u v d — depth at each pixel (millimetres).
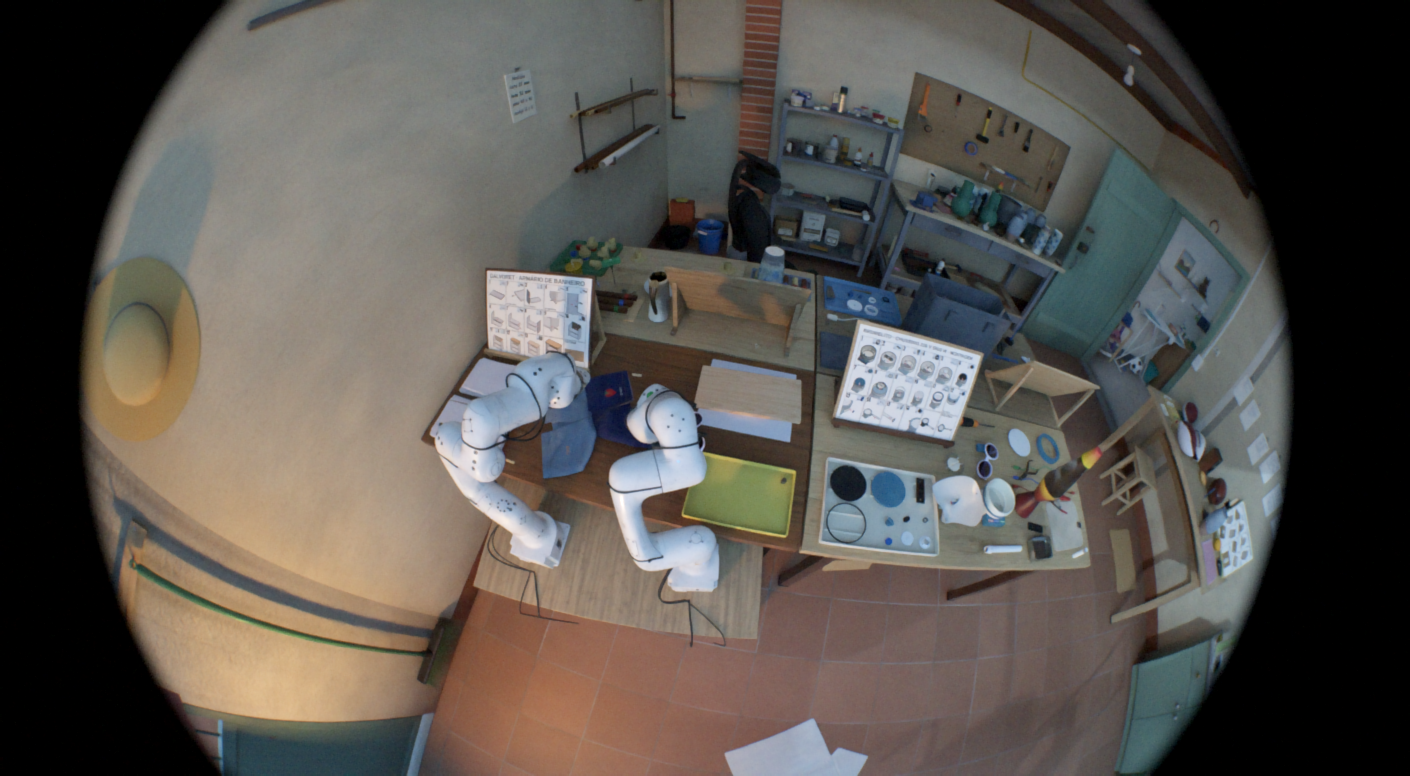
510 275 1113
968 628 1223
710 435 1049
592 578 892
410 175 734
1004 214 1879
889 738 952
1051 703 781
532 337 1179
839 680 1176
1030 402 1107
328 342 632
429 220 869
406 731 810
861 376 998
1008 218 1871
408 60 520
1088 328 2114
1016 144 1690
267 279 415
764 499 925
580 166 1531
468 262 1100
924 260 2680
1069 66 893
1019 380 959
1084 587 1160
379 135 573
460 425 641
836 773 880
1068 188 1688
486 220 1122
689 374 1189
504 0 668
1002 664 1049
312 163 424
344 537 709
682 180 2984
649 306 1320
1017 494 867
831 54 1783
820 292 1470
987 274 2715
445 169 851
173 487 187
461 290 1104
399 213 750
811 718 1077
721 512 905
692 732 1068
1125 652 724
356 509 764
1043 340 2464
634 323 1340
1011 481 906
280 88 234
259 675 269
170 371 190
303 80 278
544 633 1322
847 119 1937
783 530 871
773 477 963
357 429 765
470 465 588
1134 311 2006
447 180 878
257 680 254
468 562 1345
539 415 706
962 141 1913
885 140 2192
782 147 2252
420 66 568
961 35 1245
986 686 999
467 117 837
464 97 782
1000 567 740
